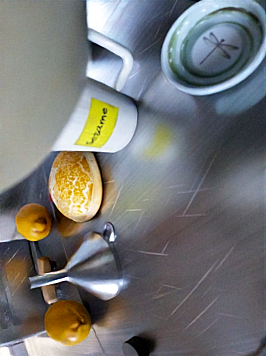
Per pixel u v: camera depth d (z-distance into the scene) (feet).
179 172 0.555
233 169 0.445
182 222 0.543
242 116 0.427
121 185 0.733
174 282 0.552
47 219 1.127
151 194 0.628
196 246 0.508
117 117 0.605
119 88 0.644
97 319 0.850
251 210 0.411
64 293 1.119
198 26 0.464
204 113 0.500
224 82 0.382
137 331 0.654
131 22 0.727
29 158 0.191
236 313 0.411
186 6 0.526
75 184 0.763
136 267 0.667
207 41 0.455
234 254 0.433
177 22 0.470
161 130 0.605
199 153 0.511
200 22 0.455
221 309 0.441
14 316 1.081
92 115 0.538
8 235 2.291
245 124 0.422
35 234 1.064
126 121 0.639
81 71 0.196
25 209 1.083
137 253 0.665
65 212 0.830
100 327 0.833
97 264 0.705
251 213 0.411
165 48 0.504
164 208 0.590
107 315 0.790
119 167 0.744
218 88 0.395
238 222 0.432
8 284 1.202
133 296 0.674
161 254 0.591
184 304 0.522
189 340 0.496
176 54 0.512
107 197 0.793
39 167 1.449
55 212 1.186
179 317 0.530
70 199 0.772
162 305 0.578
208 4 0.405
